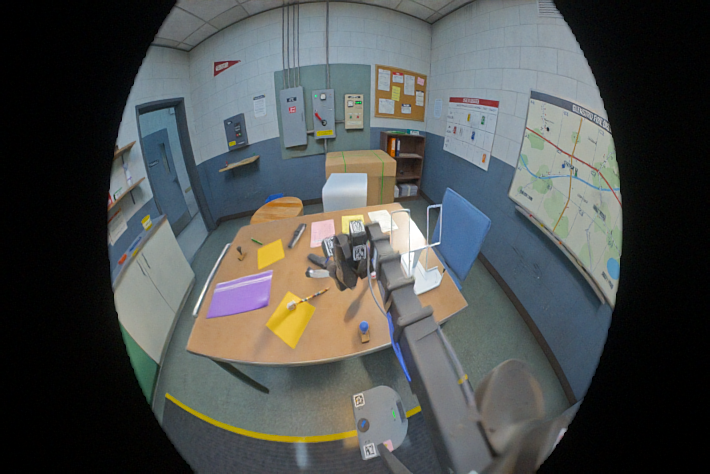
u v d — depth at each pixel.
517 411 0.070
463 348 0.974
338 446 0.549
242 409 0.565
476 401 0.112
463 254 0.906
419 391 0.140
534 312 0.864
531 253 0.959
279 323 0.469
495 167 1.337
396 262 0.277
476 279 1.492
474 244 0.814
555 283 0.662
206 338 0.342
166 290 0.702
